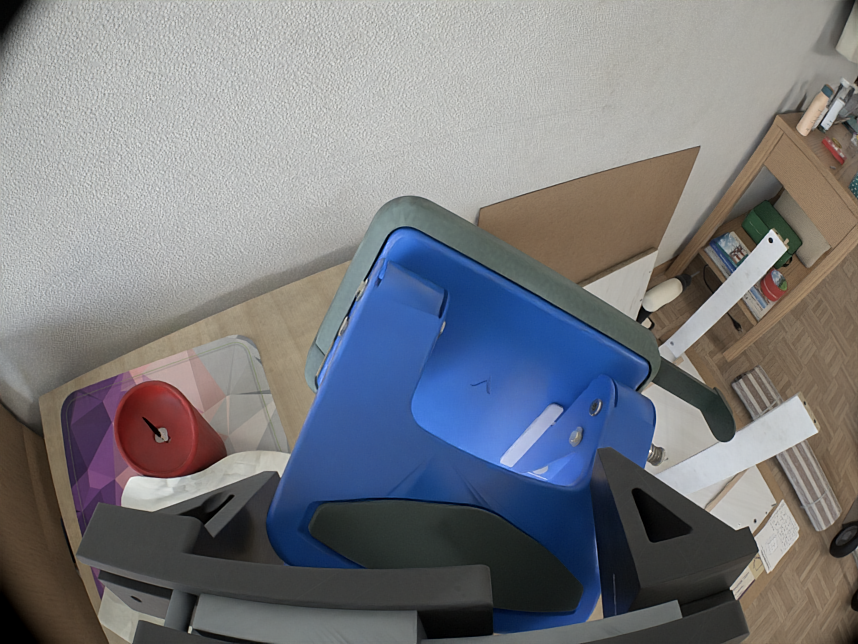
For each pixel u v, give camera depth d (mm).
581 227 853
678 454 1217
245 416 419
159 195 362
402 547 108
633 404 144
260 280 542
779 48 696
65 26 185
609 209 863
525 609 114
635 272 1097
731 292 1110
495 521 117
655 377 170
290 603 66
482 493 121
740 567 86
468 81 456
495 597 112
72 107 239
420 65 408
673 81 635
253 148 387
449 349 159
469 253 144
